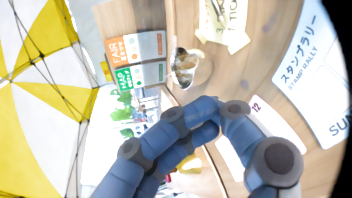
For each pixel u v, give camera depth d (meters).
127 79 0.360
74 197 0.858
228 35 0.079
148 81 0.379
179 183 0.451
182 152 0.054
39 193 0.542
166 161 0.054
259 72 0.055
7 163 0.375
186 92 0.263
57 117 1.446
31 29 0.863
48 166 0.922
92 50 2.146
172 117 0.050
